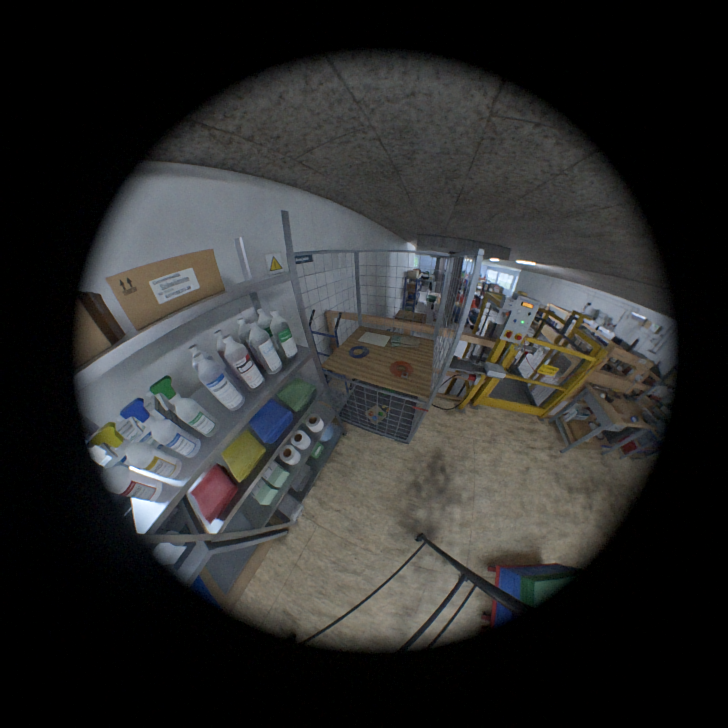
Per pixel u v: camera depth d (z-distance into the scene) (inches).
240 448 18.76
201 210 13.29
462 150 14.34
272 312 20.83
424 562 18.27
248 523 19.59
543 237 44.13
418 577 14.95
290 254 17.29
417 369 37.81
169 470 5.81
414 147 16.45
